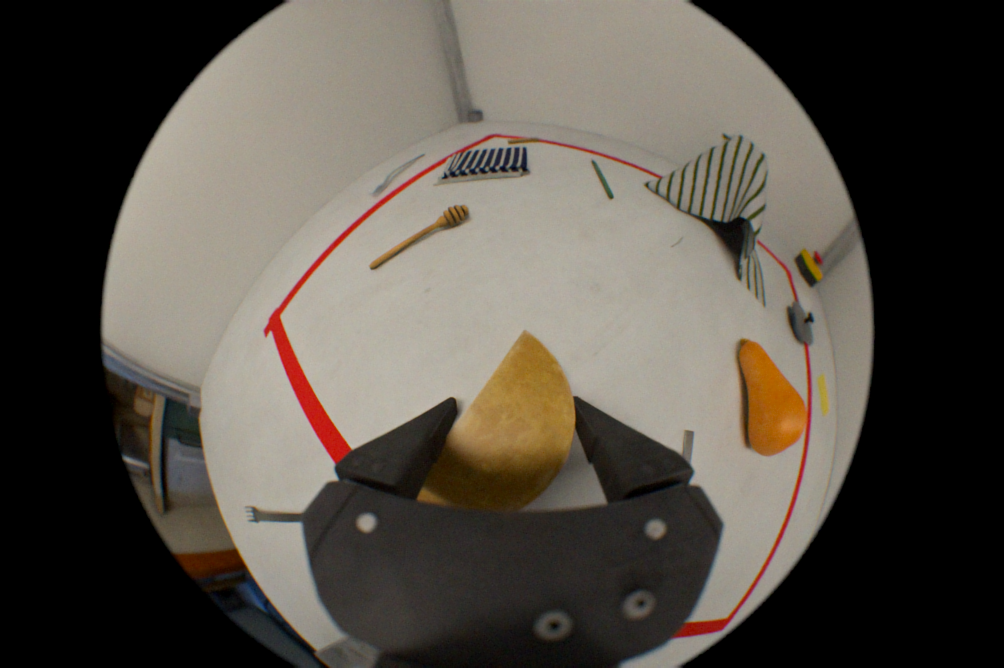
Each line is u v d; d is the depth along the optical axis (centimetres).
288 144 21.2
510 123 46.2
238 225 21.4
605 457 7.1
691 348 13.9
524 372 12.5
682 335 14.5
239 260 25.0
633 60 14.4
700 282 16.4
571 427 10.9
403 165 35.0
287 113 15.9
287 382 17.7
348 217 30.5
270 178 22.6
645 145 32.7
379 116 33.2
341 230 28.8
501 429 11.3
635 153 32.2
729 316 14.2
